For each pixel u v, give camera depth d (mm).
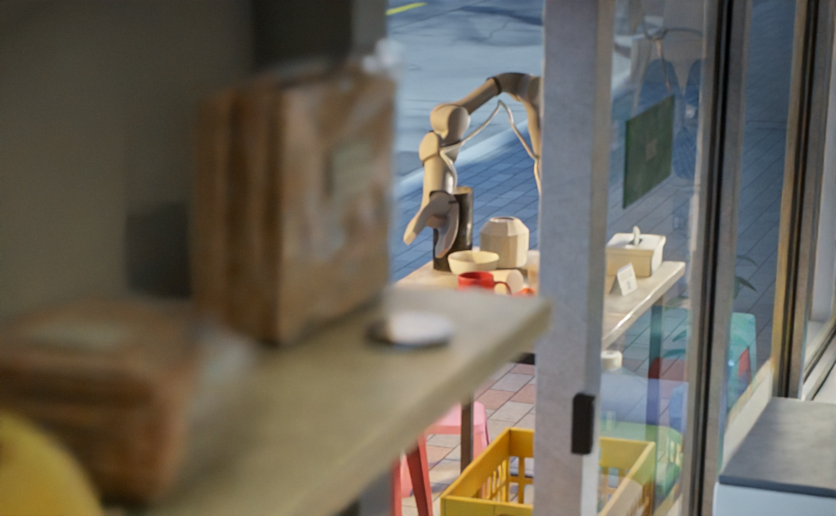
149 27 1096
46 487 669
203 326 872
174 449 808
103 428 806
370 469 912
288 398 978
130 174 1099
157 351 826
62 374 822
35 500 664
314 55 1086
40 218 1014
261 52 1229
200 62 1161
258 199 1034
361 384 999
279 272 1043
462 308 1147
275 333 1060
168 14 1116
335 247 1095
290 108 1014
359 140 1090
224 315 1074
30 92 988
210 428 913
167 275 1158
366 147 1100
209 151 1031
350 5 1192
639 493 3621
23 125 986
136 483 813
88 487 838
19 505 661
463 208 4315
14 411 827
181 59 1138
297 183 1032
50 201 1021
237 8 1199
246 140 1015
